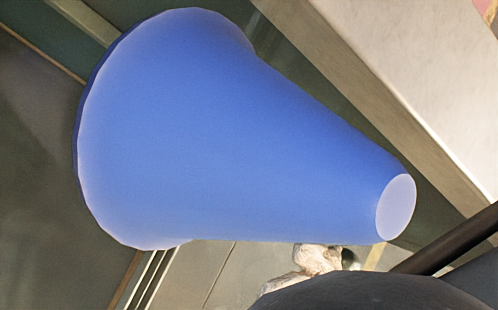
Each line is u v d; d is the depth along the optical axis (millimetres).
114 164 258
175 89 251
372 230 227
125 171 257
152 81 255
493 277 57
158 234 277
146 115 252
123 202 264
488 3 2301
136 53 259
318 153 231
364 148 232
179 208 254
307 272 350
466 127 428
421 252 63
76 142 257
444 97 406
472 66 418
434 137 411
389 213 228
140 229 275
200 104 247
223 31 281
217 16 282
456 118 419
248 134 239
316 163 230
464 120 425
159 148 249
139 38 261
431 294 51
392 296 50
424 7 376
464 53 409
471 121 430
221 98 246
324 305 50
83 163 259
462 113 422
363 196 225
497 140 455
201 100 248
